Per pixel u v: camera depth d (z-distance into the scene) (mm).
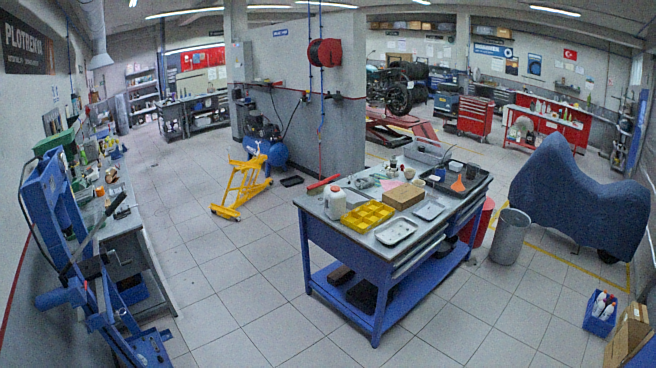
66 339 863
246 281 2449
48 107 1631
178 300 2173
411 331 1946
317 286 2195
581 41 5563
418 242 1633
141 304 1868
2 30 667
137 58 7435
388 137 5983
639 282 1707
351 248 1715
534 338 1665
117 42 5757
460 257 2408
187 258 2685
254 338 1907
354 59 3061
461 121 5956
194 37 8199
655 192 1992
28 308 635
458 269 2509
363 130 3523
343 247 1774
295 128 4292
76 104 2422
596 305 1649
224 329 1958
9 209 724
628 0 1933
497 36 7449
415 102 8753
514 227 2285
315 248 2879
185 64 8342
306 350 1833
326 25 3165
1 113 730
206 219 3338
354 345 1868
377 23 10819
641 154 2931
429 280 2191
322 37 3283
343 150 3653
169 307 1939
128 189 2051
